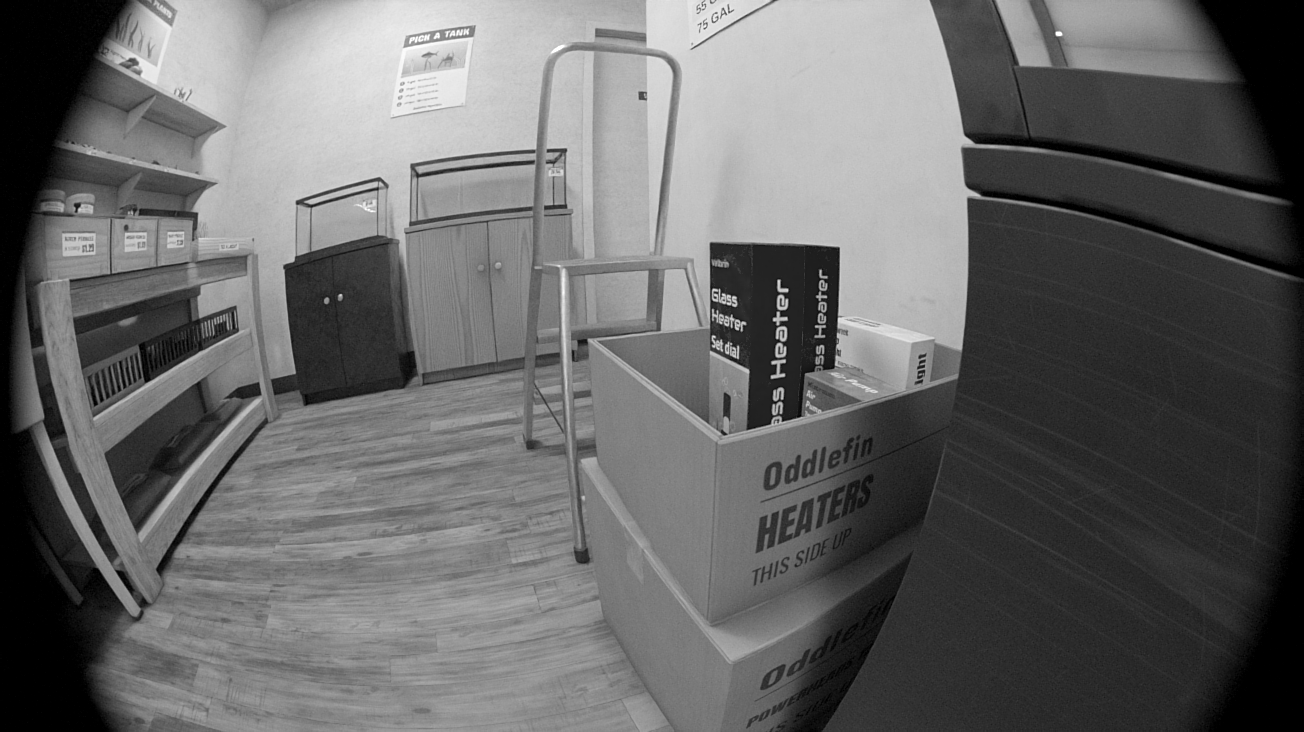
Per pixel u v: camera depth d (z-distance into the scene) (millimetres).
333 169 1609
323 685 365
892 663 180
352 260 1547
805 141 711
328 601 561
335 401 1661
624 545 454
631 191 2501
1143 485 60
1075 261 86
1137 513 61
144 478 392
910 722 157
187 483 582
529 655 563
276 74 1090
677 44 1022
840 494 315
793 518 299
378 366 1736
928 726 143
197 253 672
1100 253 74
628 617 506
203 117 576
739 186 932
